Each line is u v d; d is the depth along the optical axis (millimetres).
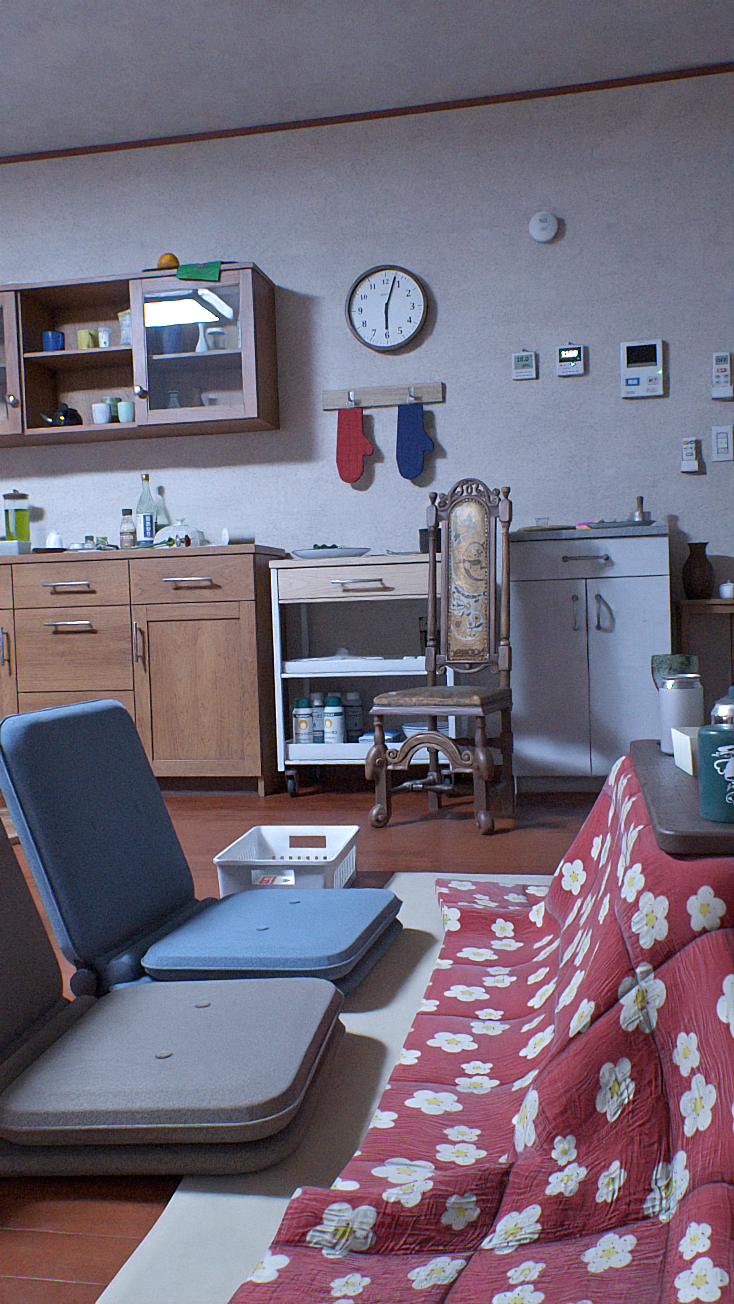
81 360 4121
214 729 3822
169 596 3826
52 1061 1388
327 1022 1489
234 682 3801
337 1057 1563
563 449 3935
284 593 3707
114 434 4114
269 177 4107
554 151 3900
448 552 3461
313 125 4057
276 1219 1161
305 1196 1105
